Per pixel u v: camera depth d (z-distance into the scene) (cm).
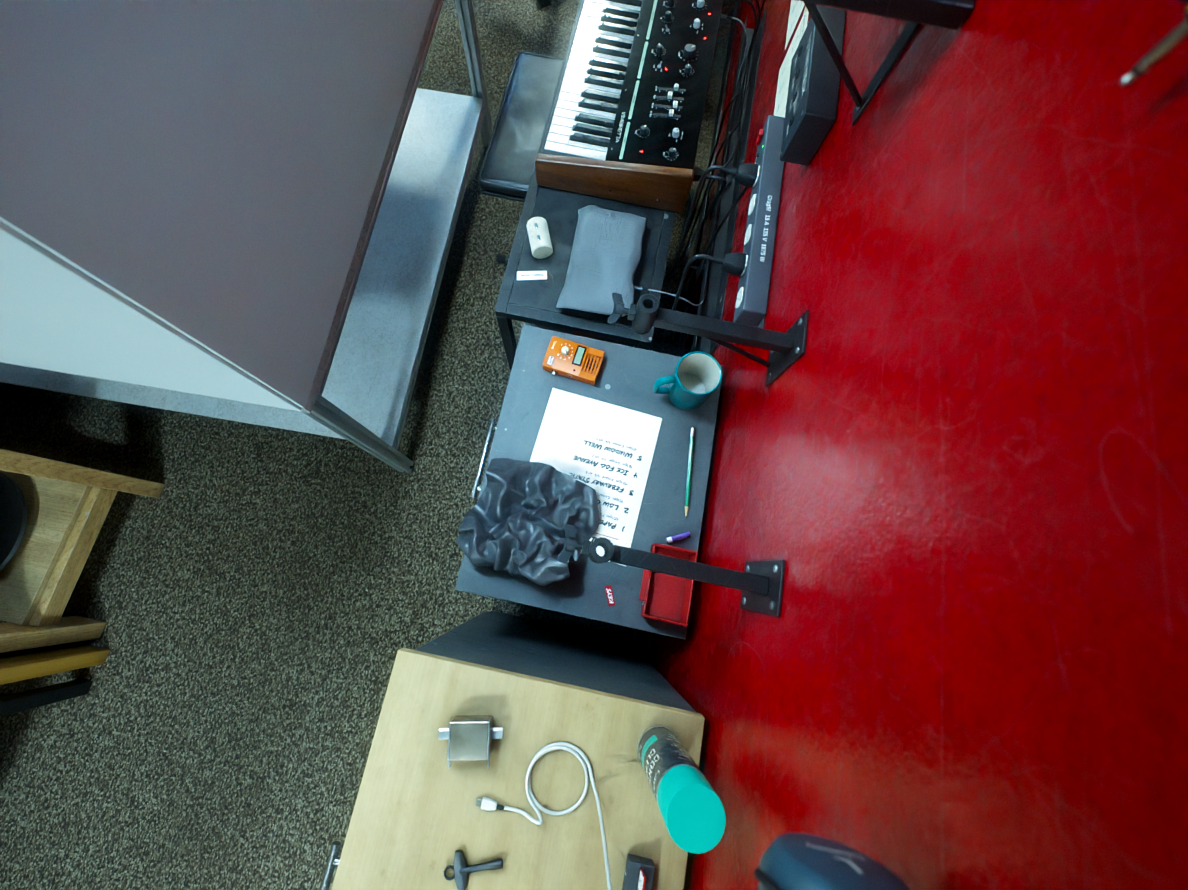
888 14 43.6
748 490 73.5
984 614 28.9
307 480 159.1
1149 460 22.1
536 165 111.9
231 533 154.3
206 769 138.1
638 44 118.2
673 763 54.8
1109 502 23.4
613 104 114.4
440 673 68.6
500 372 170.5
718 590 77.8
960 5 42.0
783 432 64.7
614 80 116.2
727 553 77.2
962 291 36.4
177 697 142.3
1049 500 26.4
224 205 64.8
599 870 63.4
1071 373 26.6
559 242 114.3
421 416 165.7
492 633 104.0
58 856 132.0
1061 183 29.7
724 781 60.7
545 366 96.4
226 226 65.7
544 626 135.3
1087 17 30.3
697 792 49.1
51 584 132.0
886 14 43.6
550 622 150.6
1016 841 24.4
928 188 43.4
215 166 62.4
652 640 119.4
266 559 152.6
